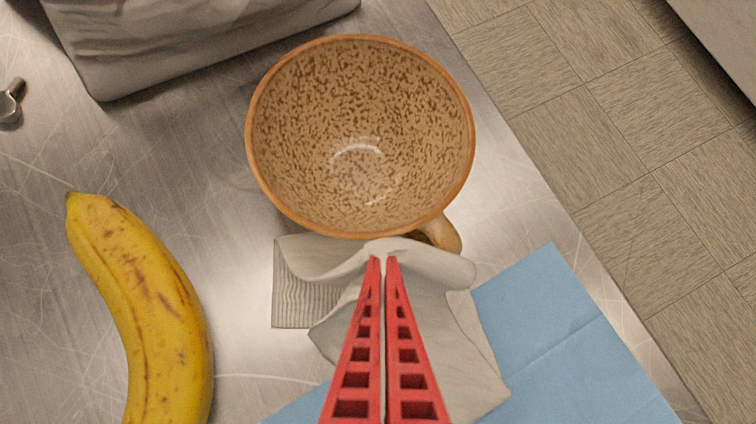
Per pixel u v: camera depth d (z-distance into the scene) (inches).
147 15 9.54
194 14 9.87
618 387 10.19
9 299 9.90
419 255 7.57
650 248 49.10
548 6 57.87
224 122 11.48
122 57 10.27
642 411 10.07
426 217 8.64
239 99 11.70
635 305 47.13
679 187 51.51
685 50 57.25
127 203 10.70
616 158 52.07
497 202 11.34
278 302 10.16
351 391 5.24
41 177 10.75
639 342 10.55
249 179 11.08
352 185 10.99
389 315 6.25
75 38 9.77
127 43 9.98
